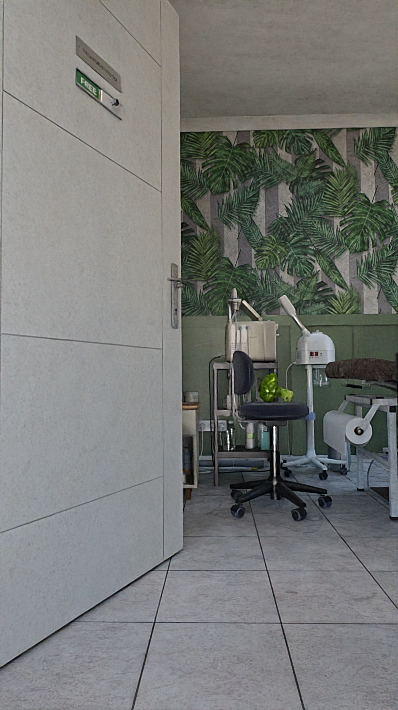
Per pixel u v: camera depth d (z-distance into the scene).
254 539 1.833
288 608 1.281
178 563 1.601
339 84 3.190
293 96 3.321
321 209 3.586
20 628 1.064
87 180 1.308
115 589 1.367
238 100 3.363
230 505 2.328
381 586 1.411
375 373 2.039
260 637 1.138
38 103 1.156
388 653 1.068
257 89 3.237
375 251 3.560
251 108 3.464
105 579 1.329
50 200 1.182
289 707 0.895
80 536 1.244
